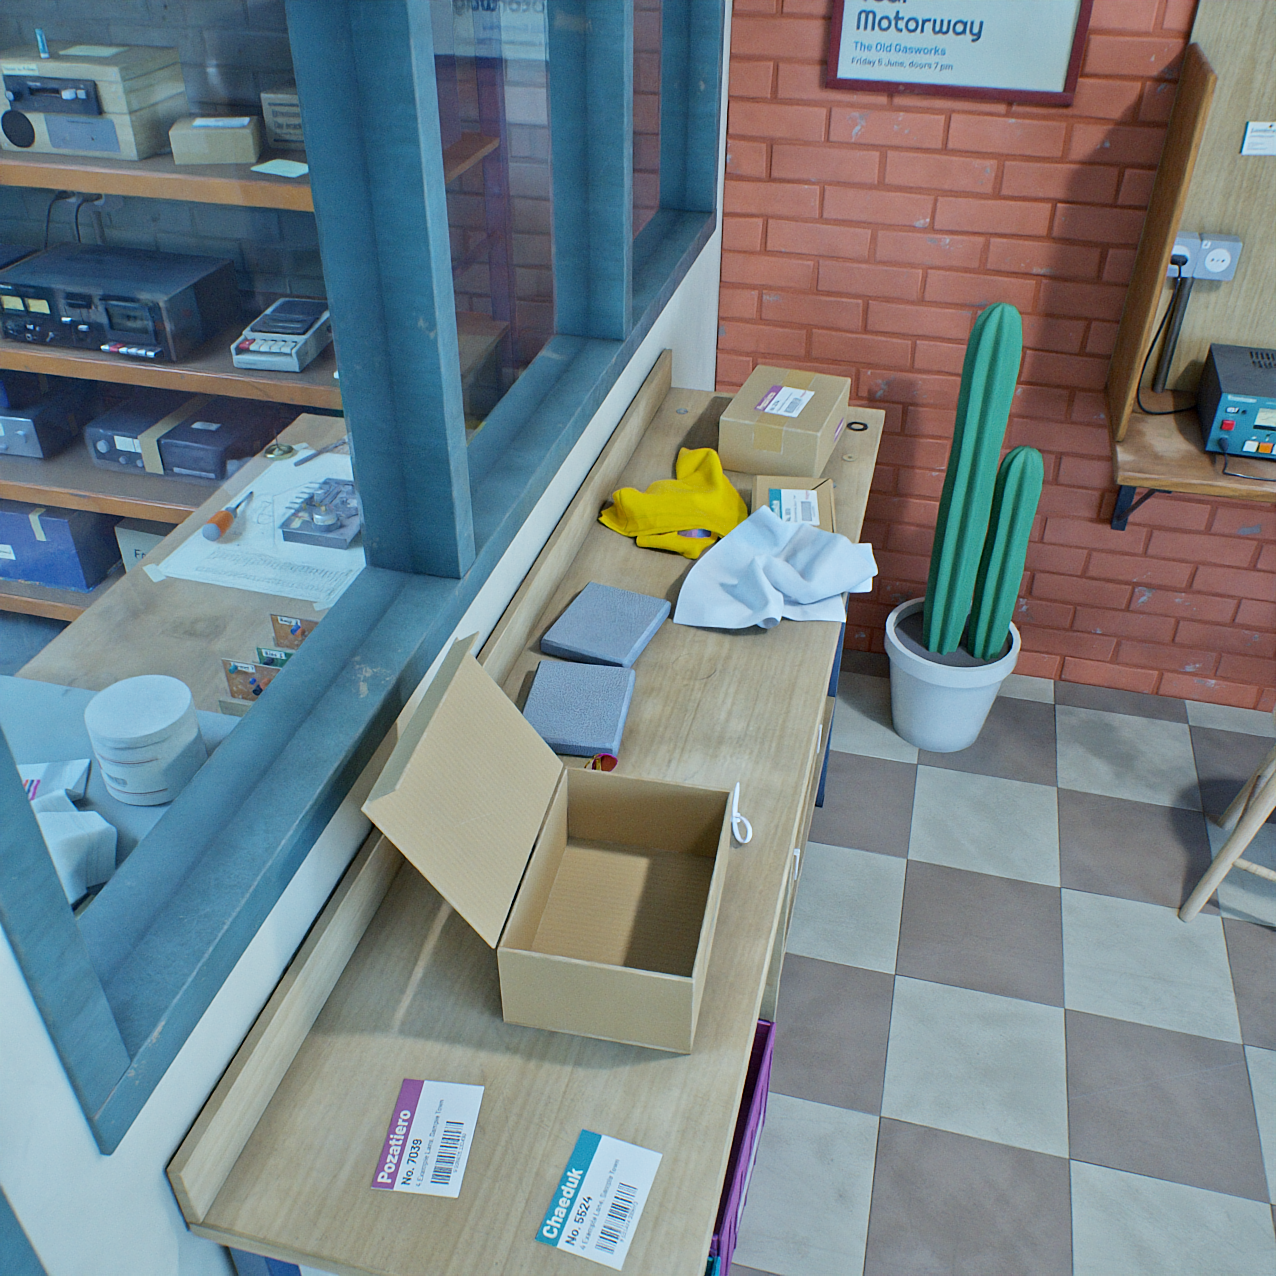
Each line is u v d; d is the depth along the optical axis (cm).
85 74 226.4
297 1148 100.2
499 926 105.9
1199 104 197.3
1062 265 244.0
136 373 253.3
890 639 267.9
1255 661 282.8
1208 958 230.2
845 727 284.4
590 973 103.8
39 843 71.0
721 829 123.8
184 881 97.6
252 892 97.1
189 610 172.5
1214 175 226.4
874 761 274.9
